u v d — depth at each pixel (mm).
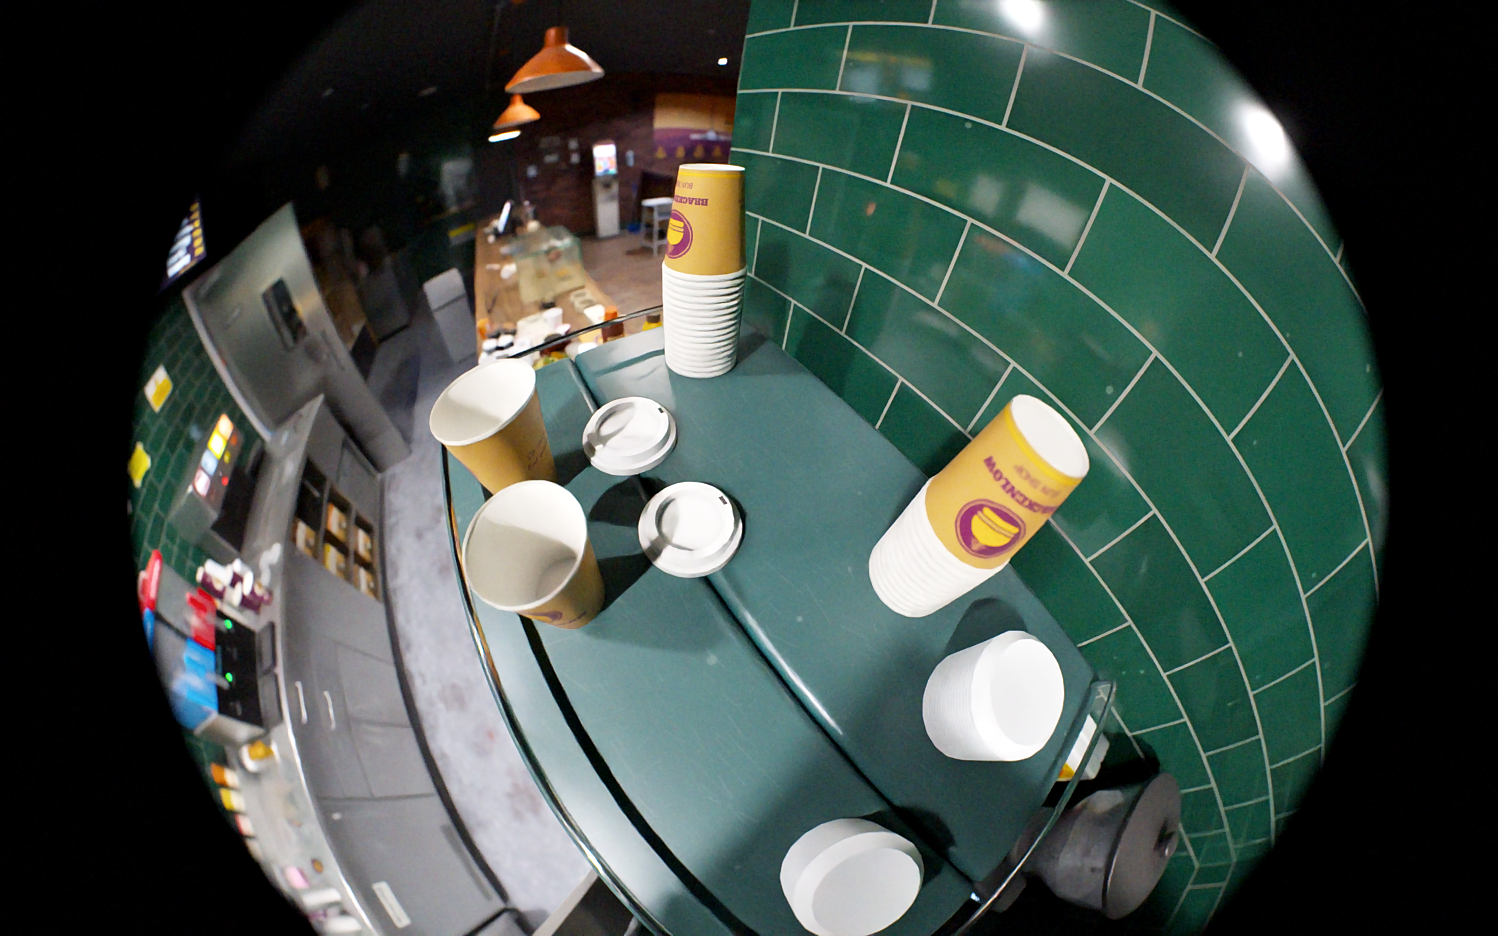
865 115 237
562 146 3266
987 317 274
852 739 206
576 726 186
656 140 4022
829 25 171
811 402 404
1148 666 208
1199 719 128
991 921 280
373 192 1741
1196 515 151
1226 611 120
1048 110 112
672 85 3280
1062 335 220
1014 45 84
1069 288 195
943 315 312
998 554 178
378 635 1015
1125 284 151
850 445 371
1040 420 155
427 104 1286
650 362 414
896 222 295
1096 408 219
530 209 2384
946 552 195
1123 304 160
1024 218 194
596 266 3903
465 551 159
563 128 3033
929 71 157
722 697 216
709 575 274
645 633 235
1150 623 206
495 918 399
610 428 327
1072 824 175
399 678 1069
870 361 420
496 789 931
